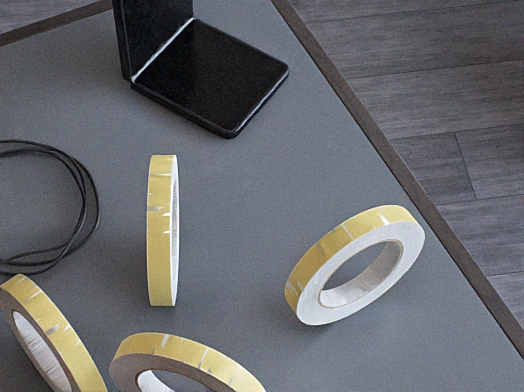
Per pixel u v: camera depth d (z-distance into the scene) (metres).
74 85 1.106
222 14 1.163
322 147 1.068
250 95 1.090
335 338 0.953
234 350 0.945
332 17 2.347
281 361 0.940
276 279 0.985
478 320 0.965
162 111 1.089
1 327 0.954
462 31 2.331
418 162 2.138
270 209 1.026
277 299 0.973
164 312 0.964
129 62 1.077
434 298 0.976
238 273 0.988
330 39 2.312
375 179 1.047
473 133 2.179
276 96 1.102
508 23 2.345
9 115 1.084
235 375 0.812
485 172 2.127
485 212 2.075
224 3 1.172
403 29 2.331
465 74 2.264
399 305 0.972
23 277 0.856
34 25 1.150
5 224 1.013
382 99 2.224
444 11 2.362
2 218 1.016
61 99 1.096
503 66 2.278
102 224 1.014
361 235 0.868
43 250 0.983
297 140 1.072
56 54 1.129
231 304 0.970
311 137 1.074
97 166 1.051
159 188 0.890
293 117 1.088
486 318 0.966
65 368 0.830
